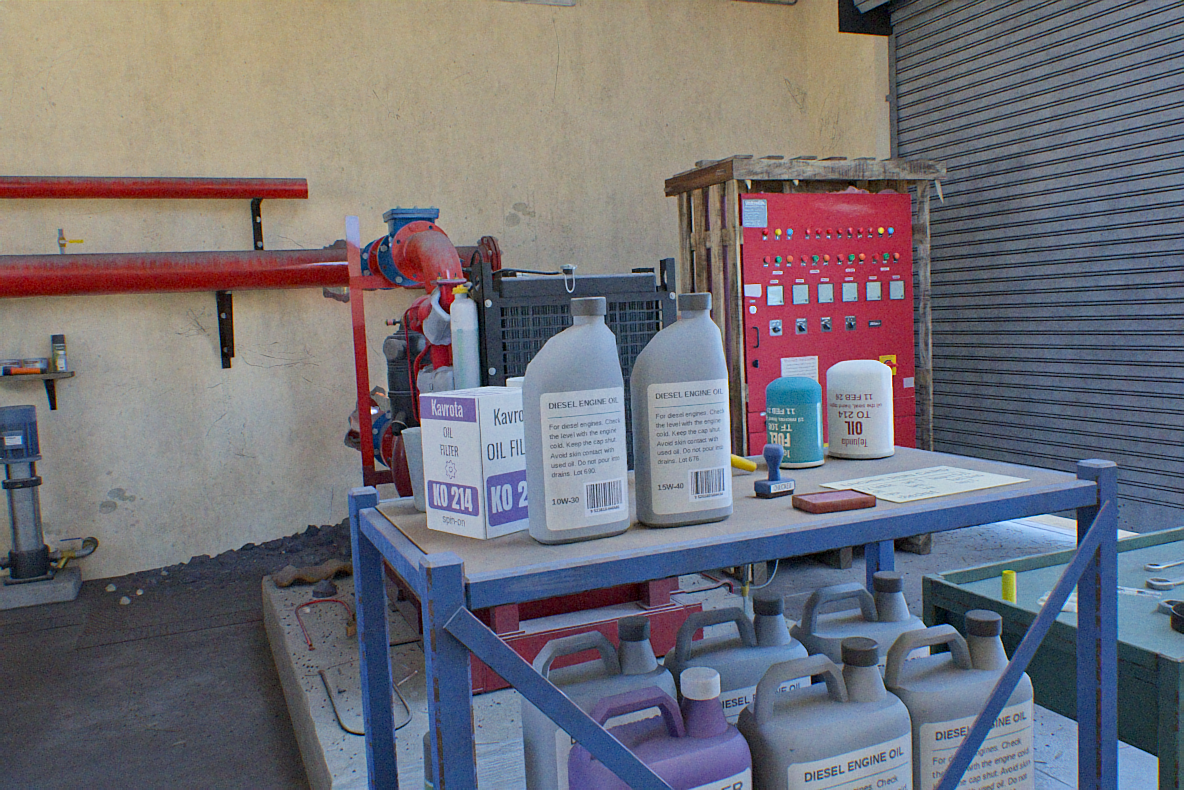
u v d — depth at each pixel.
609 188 6.369
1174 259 4.619
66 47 5.111
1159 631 1.388
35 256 4.876
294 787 2.804
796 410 1.332
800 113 6.909
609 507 0.986
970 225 5.782
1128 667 1.282
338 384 5.765
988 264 5.673
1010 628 1.465
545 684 0.887
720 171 4.451
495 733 2.577
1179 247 4.588
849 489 1.119
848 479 1.250
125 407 5.325
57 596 4.868
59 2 5.086
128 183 5.045
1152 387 4.775
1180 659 1.220
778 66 6.814
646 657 1.269
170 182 5.124
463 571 0.857
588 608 3.319
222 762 2.989
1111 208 4.904
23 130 5.057
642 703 1.046
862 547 5.201
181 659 3.947
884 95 6.306
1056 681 1.428
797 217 4.624
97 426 5.277
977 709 1.164
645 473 1.019
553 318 2.771
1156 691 1.278
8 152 5.037
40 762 3.051
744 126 6.737
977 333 5.797
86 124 5.168
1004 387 5.641
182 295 5.403
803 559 5.016
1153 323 4.743
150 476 5.395
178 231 5.375
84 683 3.727
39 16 5.054
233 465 5.562
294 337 5.650
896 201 4.847
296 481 5.704
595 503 0.978
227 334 5.385
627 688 1.224
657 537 0.983
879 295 4.841
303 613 3.737
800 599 4.344
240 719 3.311
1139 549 1.824
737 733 1.072
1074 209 5.109
